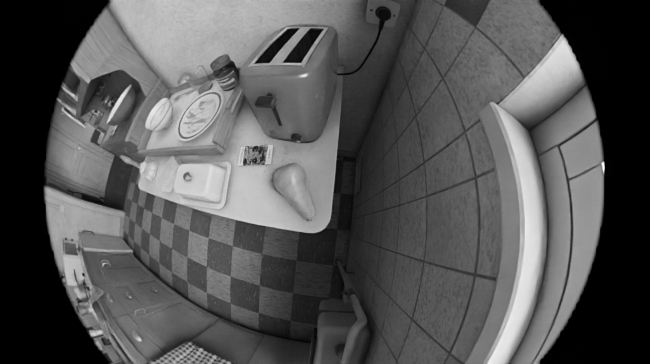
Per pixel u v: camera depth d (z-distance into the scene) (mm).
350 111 708
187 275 887
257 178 349
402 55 336
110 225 679
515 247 57
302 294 906
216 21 247
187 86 415
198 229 1010
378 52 384
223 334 576
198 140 348
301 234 1024
